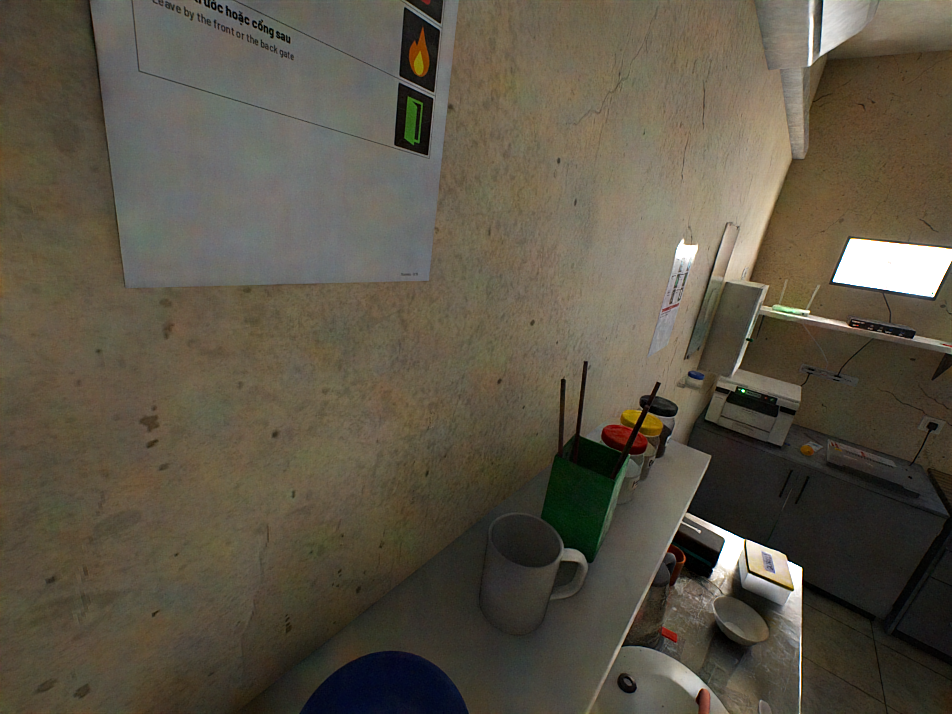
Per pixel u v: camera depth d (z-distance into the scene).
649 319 0.999
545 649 0.417
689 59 0.687
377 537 0.418
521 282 0.485
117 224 0.190
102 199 0.185
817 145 2.393
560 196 0.495
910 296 2.210
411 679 0.338
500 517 0.454
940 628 1.968
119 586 0.240
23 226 0.169
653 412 0.781
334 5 0.233
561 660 0.408
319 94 0.241
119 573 0.238
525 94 0.388
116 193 0.186
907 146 2.175
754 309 1.754
